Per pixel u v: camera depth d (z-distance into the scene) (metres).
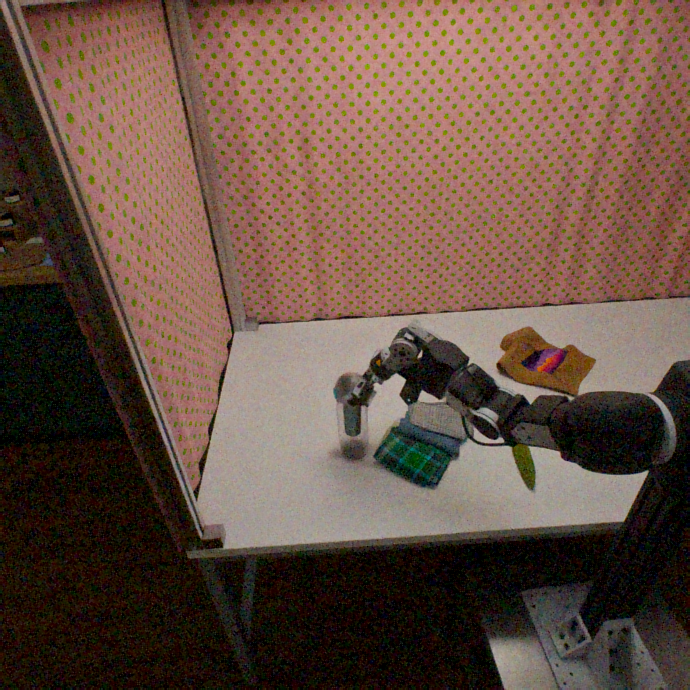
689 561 1.734
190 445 1.123
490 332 1.611
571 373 1.412
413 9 1.200
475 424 0.890
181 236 1.171
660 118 1.382
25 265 1.805
